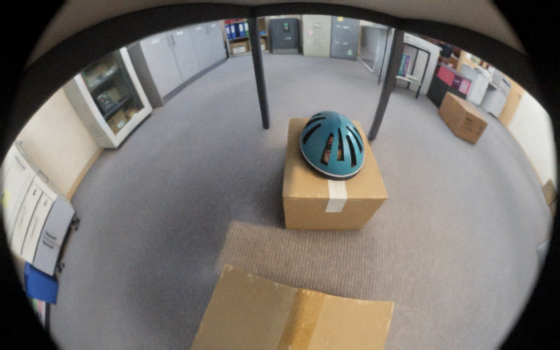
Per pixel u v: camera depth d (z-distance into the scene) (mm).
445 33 160
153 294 446
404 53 1102
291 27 2124
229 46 2711
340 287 465
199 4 225
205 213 681
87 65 82
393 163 780
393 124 1009
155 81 1316
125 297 409
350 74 1714
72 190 825
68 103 607
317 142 436
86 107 683
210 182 787
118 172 925
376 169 462
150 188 794
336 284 473
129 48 928
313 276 501
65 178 733
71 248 496
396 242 530
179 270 522
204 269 530
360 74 1740
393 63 517
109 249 548
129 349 245
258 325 204
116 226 638
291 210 487
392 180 713
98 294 373
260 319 211
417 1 114
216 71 2198
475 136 813
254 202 702
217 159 884
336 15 435
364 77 1665
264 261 547
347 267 505
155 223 654
